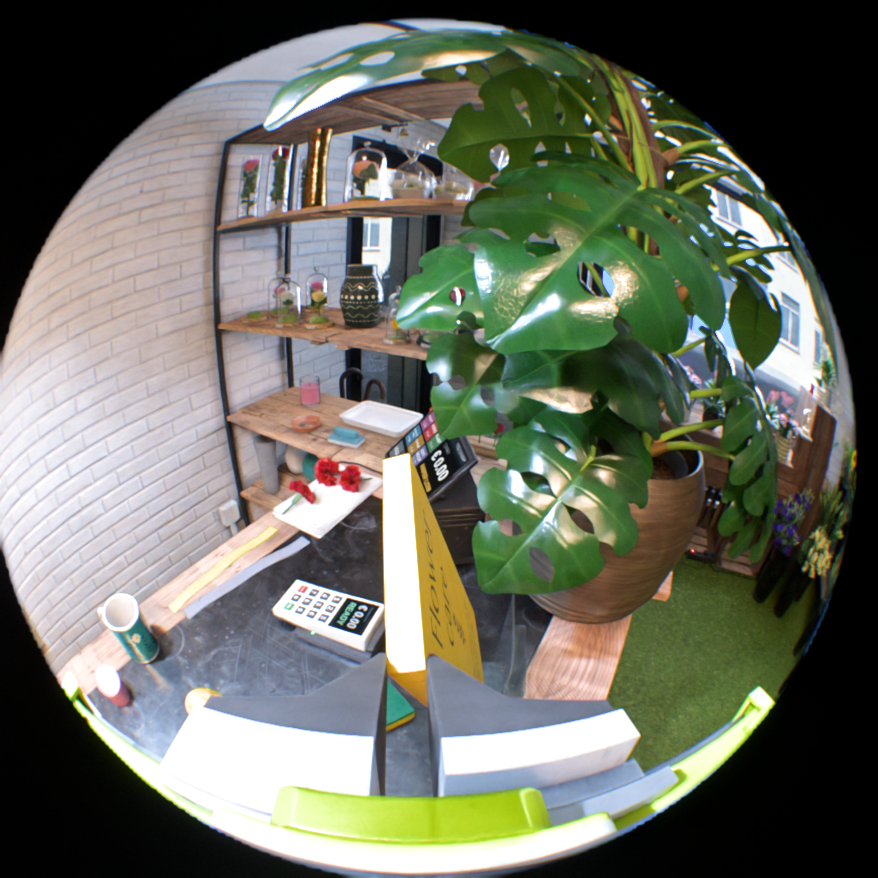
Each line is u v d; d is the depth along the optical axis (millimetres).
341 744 61
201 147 959
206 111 834
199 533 1602
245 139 1040
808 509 1376
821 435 1320
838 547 1046
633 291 238
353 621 599
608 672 551
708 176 311
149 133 648
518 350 270
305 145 1397
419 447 765
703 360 6734
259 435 1669
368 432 1483
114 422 1120
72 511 985
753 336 616
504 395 473
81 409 970
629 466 408
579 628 642
